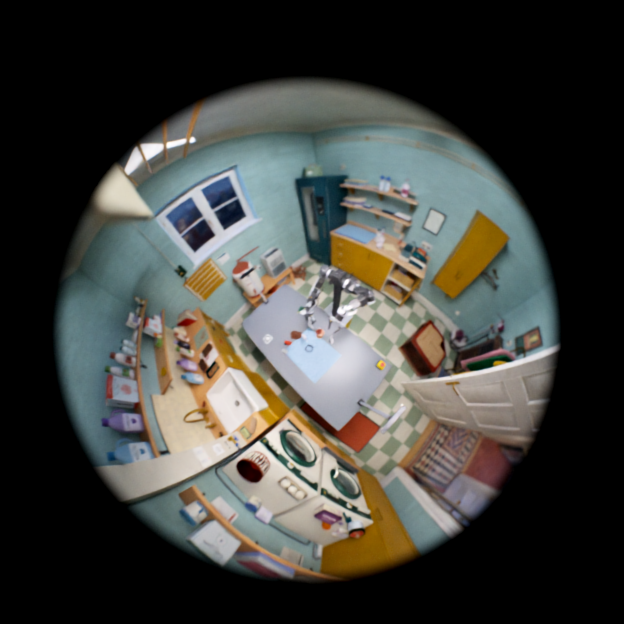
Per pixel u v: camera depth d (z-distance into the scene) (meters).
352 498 0.476
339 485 0.593
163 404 0.612
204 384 1.132
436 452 0.922
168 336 1.267
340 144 0.647
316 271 2.718
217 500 0.284
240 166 0.689
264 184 1.090
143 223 0.393
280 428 1.053
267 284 2.227
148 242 0.574
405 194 0.782
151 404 0.496
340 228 1.897
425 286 1.751
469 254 0.647
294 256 2.599
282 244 2.161
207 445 0.532
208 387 1.113
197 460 0.373
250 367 1.954
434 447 0.984
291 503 0.416
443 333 1.727
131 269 0.541
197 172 0.444
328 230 1.846
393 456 1.148
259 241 1.790
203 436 0.742
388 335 1.937
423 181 0.536
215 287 1.722
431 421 1.213
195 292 1.486
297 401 1.766
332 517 0.283
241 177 0.832
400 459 1.089
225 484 0.449
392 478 0.888
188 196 0.643
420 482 0.730
